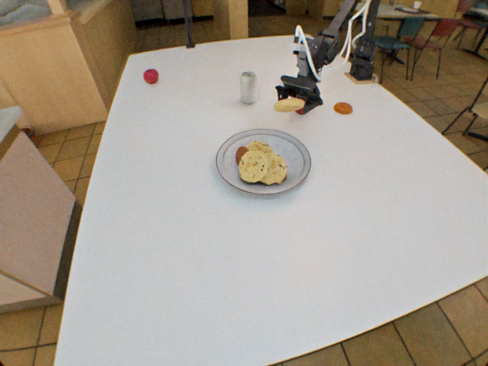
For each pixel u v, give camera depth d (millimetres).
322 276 513
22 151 1000
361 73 1103
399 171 722
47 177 1162
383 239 567
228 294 494
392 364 986
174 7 4683
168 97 1065
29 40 1721
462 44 4325
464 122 2325
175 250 565
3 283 836
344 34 4384
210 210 643
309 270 524
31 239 958
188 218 627
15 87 1937
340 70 1237
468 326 1062
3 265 782
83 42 1967
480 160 1912
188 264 541
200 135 863
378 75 3074
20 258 871
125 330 441
